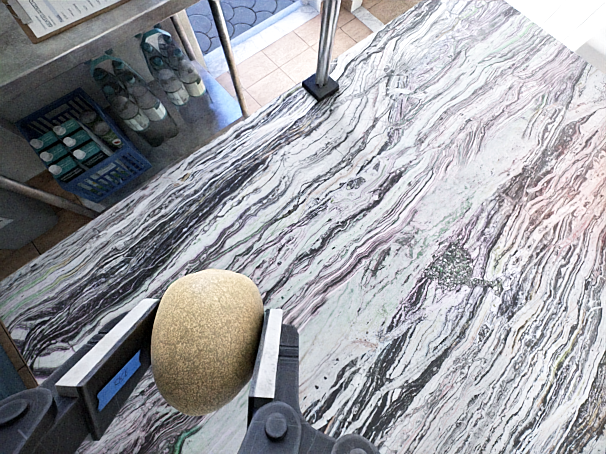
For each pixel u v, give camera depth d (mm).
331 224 435
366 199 452
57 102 1007
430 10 590
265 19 1701
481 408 372
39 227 1196
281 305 395
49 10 603
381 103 510
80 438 60
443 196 462
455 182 471
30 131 1008
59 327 369
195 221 423
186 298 74
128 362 73
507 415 372
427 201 458
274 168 458
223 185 443
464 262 431
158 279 395
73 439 58
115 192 1092
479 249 439
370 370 378
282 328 88
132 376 76
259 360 69
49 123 1120
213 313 73
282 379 69
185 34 1185
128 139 1121
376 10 1784
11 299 375
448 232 444
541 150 502
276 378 69
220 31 824
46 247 1225
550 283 430
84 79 1087
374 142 485
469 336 399
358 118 497
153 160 1142
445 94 526
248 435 51
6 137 1051
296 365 74
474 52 562
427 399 372
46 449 51
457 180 473
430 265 426
